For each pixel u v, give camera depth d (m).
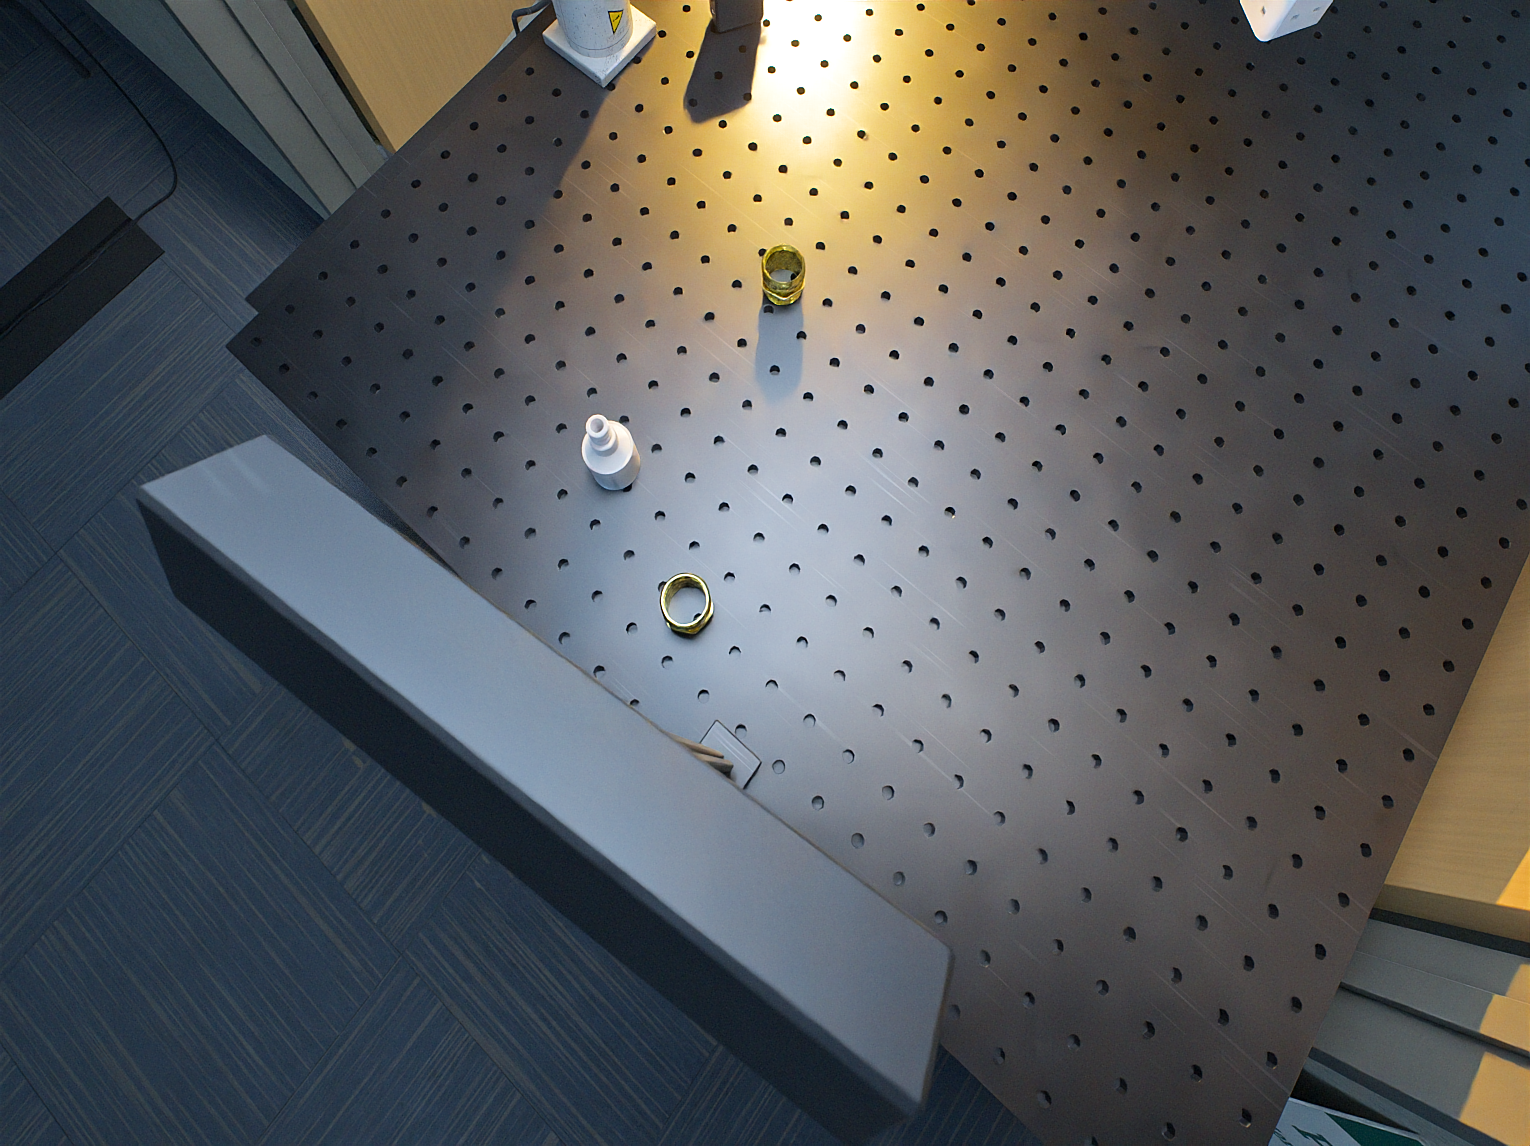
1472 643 0.687
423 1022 1.321
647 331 0.768
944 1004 0.110
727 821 0.117
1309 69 0.868
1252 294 0.786
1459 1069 0.648
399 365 0.756
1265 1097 0.588
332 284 0.780
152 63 1.770
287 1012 1.324
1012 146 0.835
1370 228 0.809
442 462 0.728
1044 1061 0.594
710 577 0.699
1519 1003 0.623
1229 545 0.711
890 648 0.682
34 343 1.669
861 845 0.642
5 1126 1.274
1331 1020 0.790
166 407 1.638
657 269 0.788
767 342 0.766
